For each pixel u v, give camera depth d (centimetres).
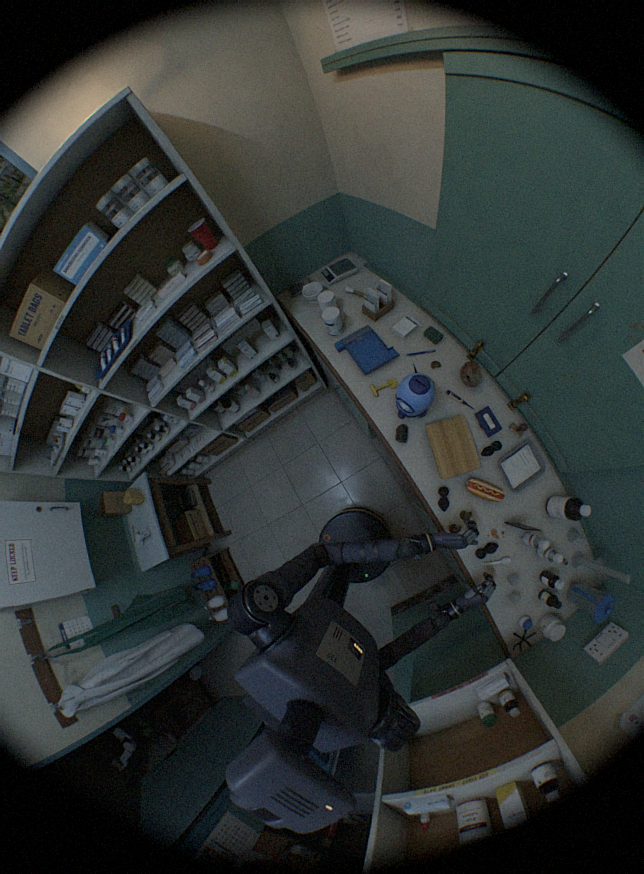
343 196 67.8
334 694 23.1
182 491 185.3
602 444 30.4
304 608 42.2
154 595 109.9
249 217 64.4
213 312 89.5
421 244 57.8
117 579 95.1
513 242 28.4
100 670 46.2
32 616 35.4
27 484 67.8
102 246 36.0
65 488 93.2
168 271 60.9
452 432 62.5
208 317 92.2
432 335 74.4
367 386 81.0
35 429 70.4
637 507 21.6
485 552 54.1
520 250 28.3
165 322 80.6
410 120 20.9
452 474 59.9
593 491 38.7
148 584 112.9
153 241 52.7
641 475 20.1
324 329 92.8
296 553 162.2
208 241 56.0
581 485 43.8
